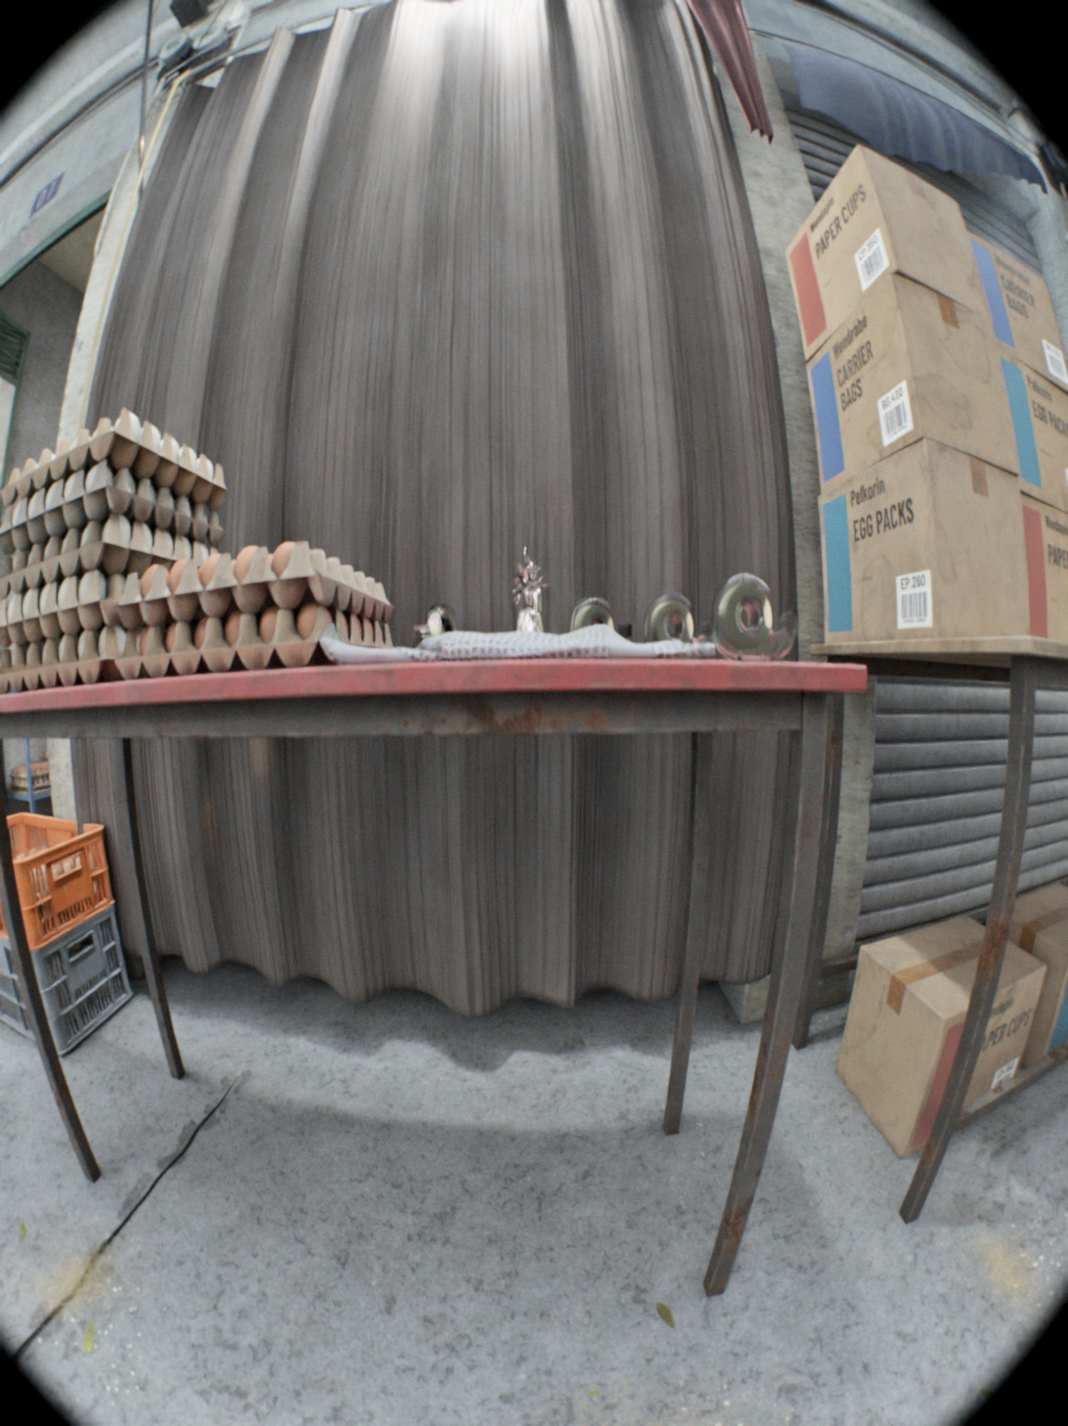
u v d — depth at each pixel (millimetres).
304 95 894
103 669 523
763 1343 407
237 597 493
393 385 1025
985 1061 602
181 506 666
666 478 950
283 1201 664
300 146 885
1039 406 593
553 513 993
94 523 497
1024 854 1294
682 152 902
